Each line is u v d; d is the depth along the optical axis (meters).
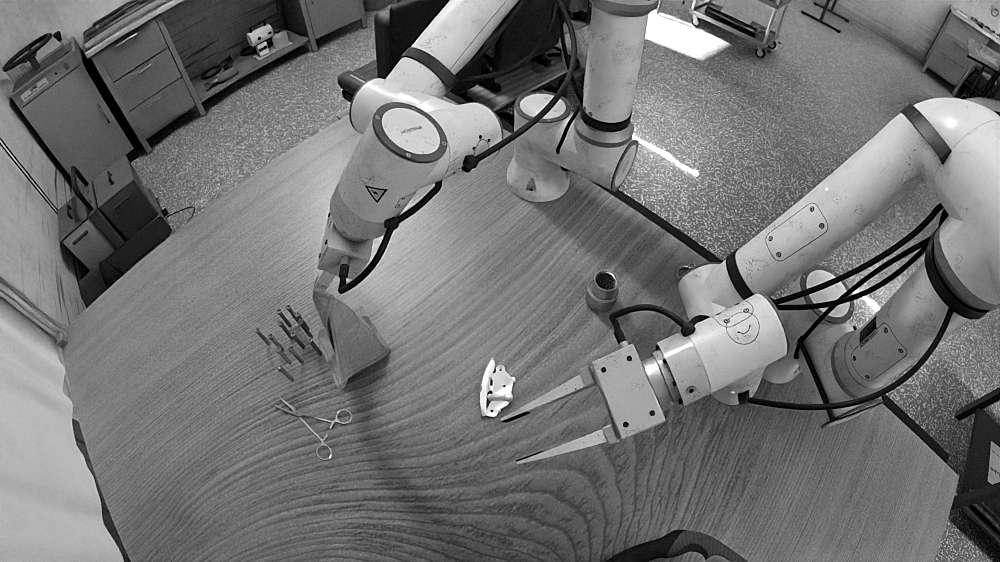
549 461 0.714
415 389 0.785
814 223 0.441
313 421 0.749
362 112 0.525
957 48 2.927
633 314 0.860
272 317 0.864
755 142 2.382
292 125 2.492
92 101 1.969
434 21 0.525
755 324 0.431
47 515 0.466
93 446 0.690
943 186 0.301
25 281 1.099
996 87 3.002
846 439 0.698
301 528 0.646
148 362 0.803
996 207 0.239
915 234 0.369
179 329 0.848
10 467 0.433
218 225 1.009
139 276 0.930
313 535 0.641
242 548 0.618
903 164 0.345
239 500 0.664
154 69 2.152
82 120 1.980
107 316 0.866
